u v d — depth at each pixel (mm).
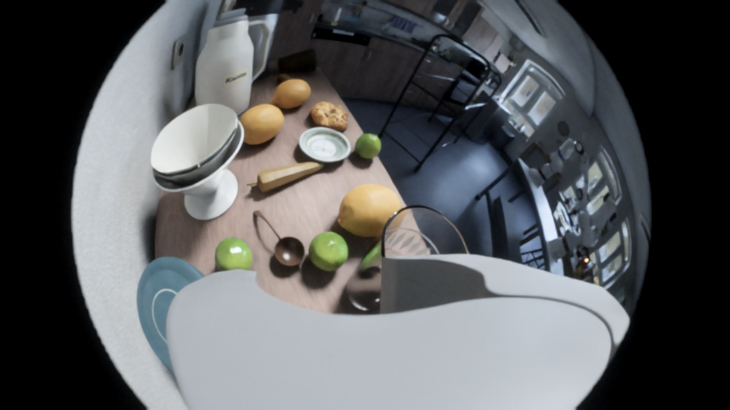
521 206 2517
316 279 258
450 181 2006
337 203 329
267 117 293
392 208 273
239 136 208
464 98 2616
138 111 102
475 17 1294
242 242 208
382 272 109
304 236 283
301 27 1108
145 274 81
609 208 390
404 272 81
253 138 298
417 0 1126
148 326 60
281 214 287
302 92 382
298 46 1295
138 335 58
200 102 254
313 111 392
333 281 264
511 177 2905
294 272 252
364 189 274
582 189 836
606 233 1237
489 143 3292
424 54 1124
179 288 96
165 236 194
